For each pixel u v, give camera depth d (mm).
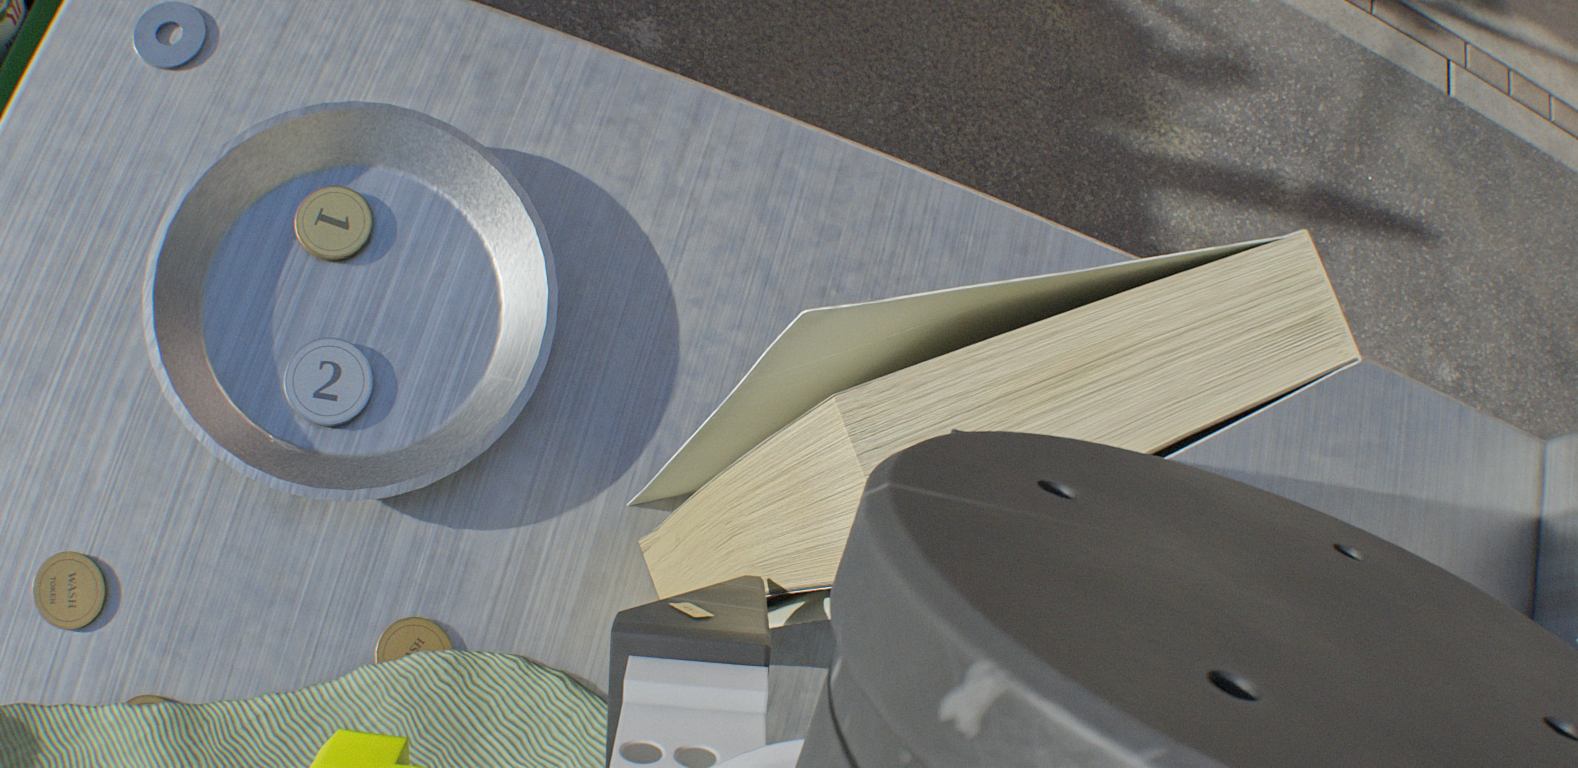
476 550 356
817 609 252
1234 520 89
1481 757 59
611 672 203
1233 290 233
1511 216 1750
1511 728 64
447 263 371
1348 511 447
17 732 300
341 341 353
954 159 1475
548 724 346
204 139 361
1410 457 462
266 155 354
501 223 372
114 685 318
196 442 340
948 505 74
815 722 78
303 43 377
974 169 1479
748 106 416
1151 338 225
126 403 337
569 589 361
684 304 392
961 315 234
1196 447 433
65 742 306
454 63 390
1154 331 226
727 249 401
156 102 359
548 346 359
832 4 1481
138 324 343
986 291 222
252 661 331
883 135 1455
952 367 212
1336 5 1743
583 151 395
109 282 343
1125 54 1592
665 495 368
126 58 359
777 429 304
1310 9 1723
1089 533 76
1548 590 458
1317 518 96
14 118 344
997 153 1494
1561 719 67
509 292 372
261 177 356
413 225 371
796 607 273
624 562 368
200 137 361
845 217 415
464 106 387
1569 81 1879
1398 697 64
